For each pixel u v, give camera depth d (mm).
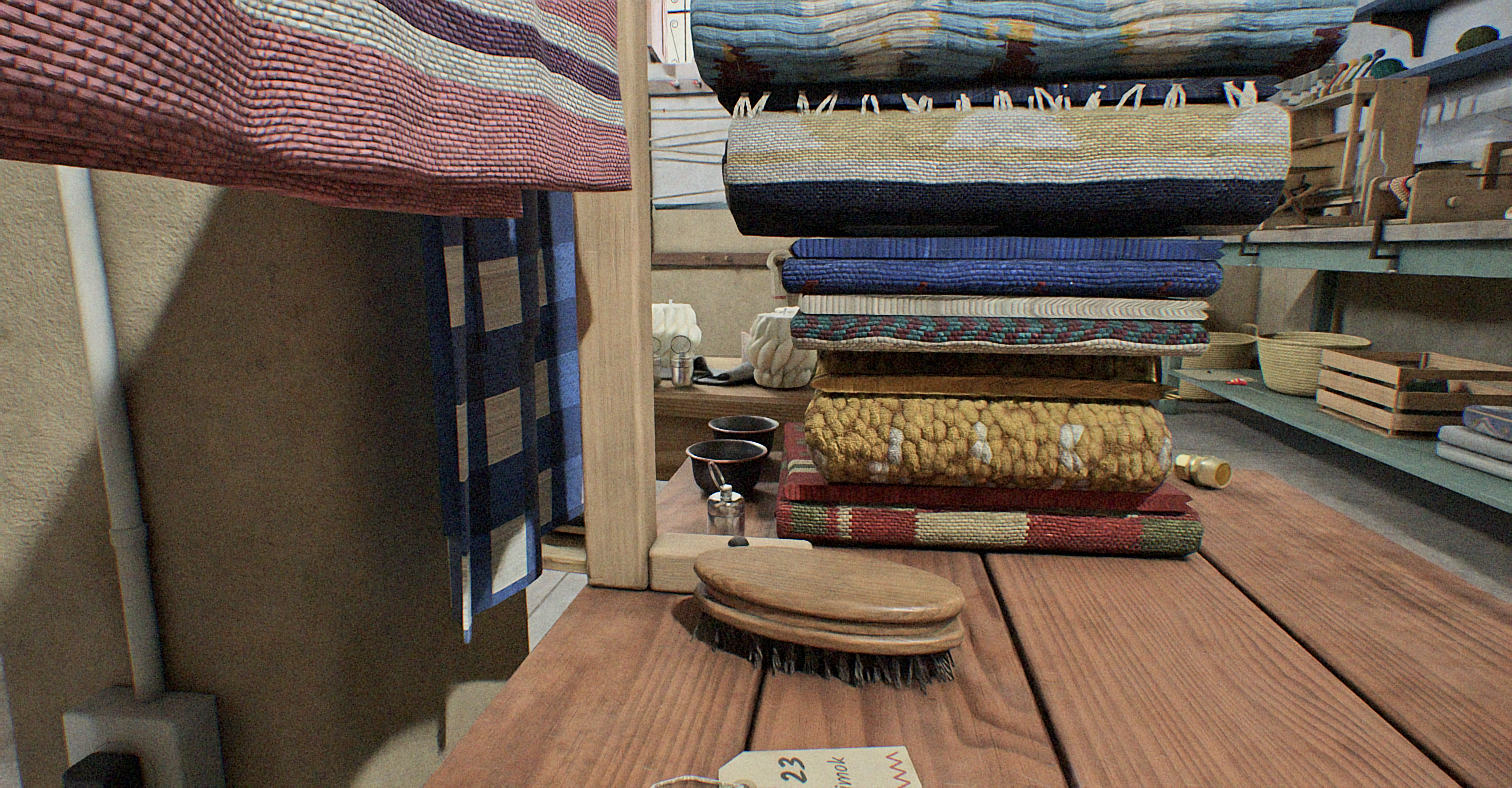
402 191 285
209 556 517
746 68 485
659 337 1066
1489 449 1774
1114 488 510
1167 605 456
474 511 563
